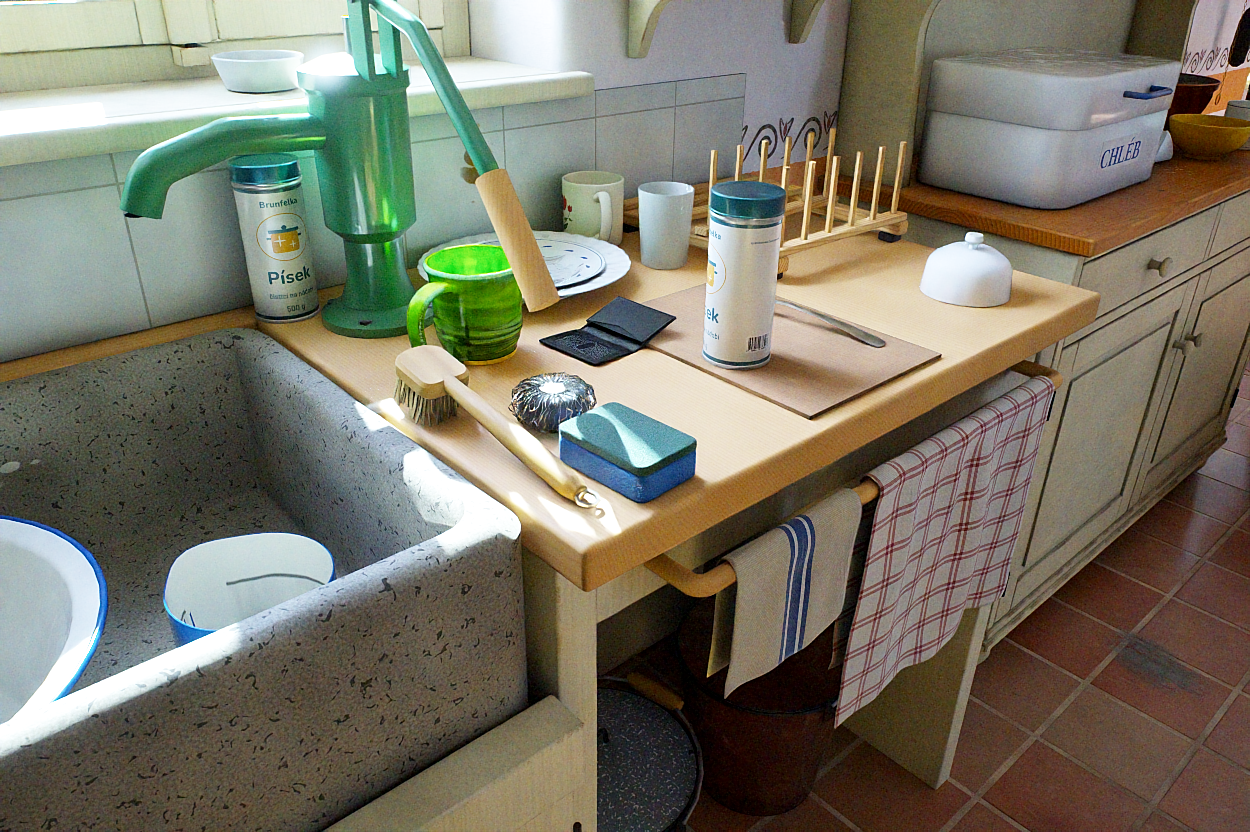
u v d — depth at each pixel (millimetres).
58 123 843
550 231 1210
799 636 842
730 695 1337
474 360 897
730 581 738
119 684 512
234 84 1002
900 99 1516
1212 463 2487
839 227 1204
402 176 919
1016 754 1591
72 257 892
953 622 1087
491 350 893
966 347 963
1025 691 1722
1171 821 1475
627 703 1313
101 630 647
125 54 1049
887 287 1122
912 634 1046
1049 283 1146
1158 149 1687
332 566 727
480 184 764
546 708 722
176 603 709
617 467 691
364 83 853
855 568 927
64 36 995
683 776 1205
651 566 752
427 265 869
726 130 1435
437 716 665
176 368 915
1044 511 1665
